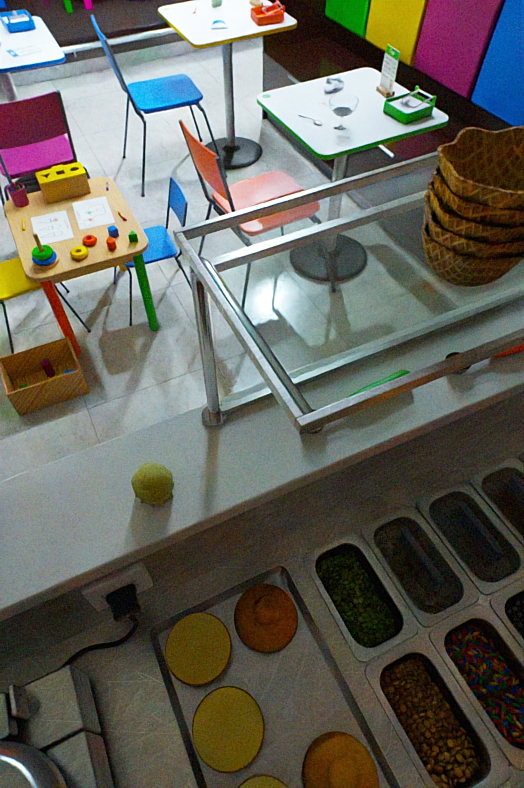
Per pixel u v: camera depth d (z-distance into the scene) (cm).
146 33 418.8
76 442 206.4
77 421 212.8
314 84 228.4
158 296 259.3
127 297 259.4
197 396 219.1
